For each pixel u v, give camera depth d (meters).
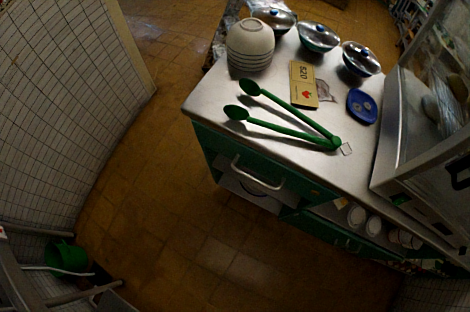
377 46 1.783
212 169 0.892
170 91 1.509
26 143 0.609
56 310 0.592
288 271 1.086
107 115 1.140
